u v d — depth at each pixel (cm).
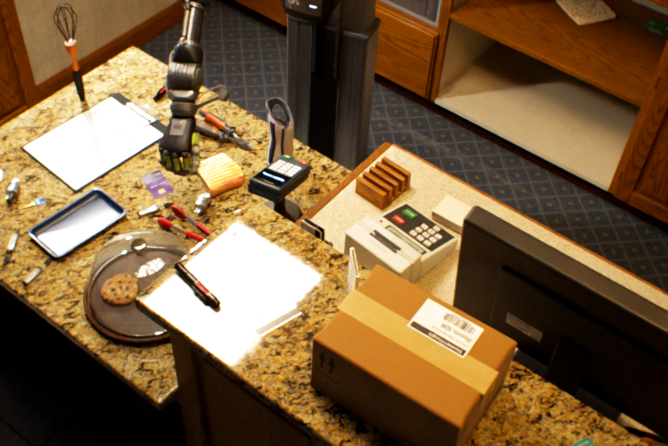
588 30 312.0
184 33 196.6
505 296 147.8
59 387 249.6
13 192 207.2
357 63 256.3
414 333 131.4
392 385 125.2
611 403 151.1
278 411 138.3
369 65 259.9
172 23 385.5
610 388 146.6
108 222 204.5
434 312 134.2
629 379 140.9
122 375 177.4
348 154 283.5
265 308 149.2
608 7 321.6
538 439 135.1
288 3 228.5
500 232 139.2
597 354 141.9
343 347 129.1
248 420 162.8
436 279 178.4
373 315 133.3
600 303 132.7
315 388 138.6
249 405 158.3
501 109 341.4
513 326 152.9
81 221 204.2
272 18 373.4
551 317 143.1
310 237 160.8
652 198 304.0
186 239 202.6
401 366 127.3
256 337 145.2
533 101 345.8
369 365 127.2
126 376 177.0
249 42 382.0
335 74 261.9
